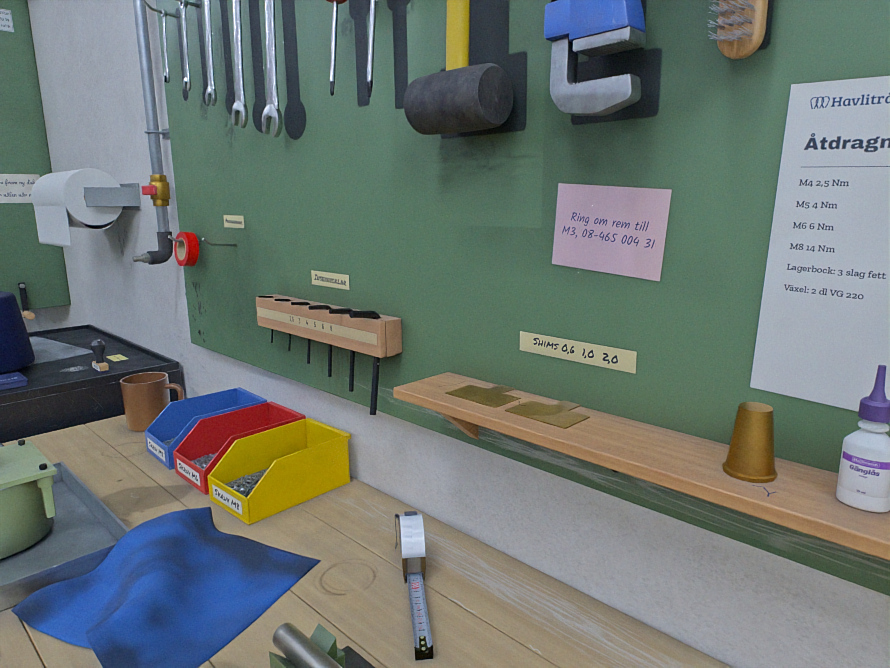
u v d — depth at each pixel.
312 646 0.466
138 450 1.038
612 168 0.532
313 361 0.924
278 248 0.942
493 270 0.646
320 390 0.970
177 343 1.354
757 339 0.469
